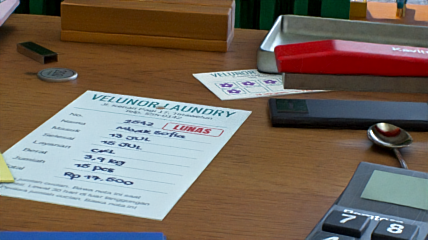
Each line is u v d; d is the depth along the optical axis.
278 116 0.642
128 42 0.796
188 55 0.778
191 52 0.785
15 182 0.554
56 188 0.549
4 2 0.815
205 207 0.534
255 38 0.826
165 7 0.790
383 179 0.510
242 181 0.566
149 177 0.566
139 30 0.792
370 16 3.635
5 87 0.698
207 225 0.515
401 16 3.649
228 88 0.708
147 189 0.551
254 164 0.589
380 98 0.701
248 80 0.725
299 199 0.547
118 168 0.576
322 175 0.577
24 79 0.714
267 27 1.998
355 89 0.645
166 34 0.790
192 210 0.531
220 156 0.598
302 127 0.644
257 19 2.127
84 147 0.603
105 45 0.795
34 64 0.746
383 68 0.636
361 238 0.463
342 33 0.822
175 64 0.757
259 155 0.601
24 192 0.543
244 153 0.603
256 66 0.758
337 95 0.704
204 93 0.699
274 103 0.663
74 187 0.551
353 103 0.668
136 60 0.763
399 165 0.594
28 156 0.588
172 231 0.508
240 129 0.639
